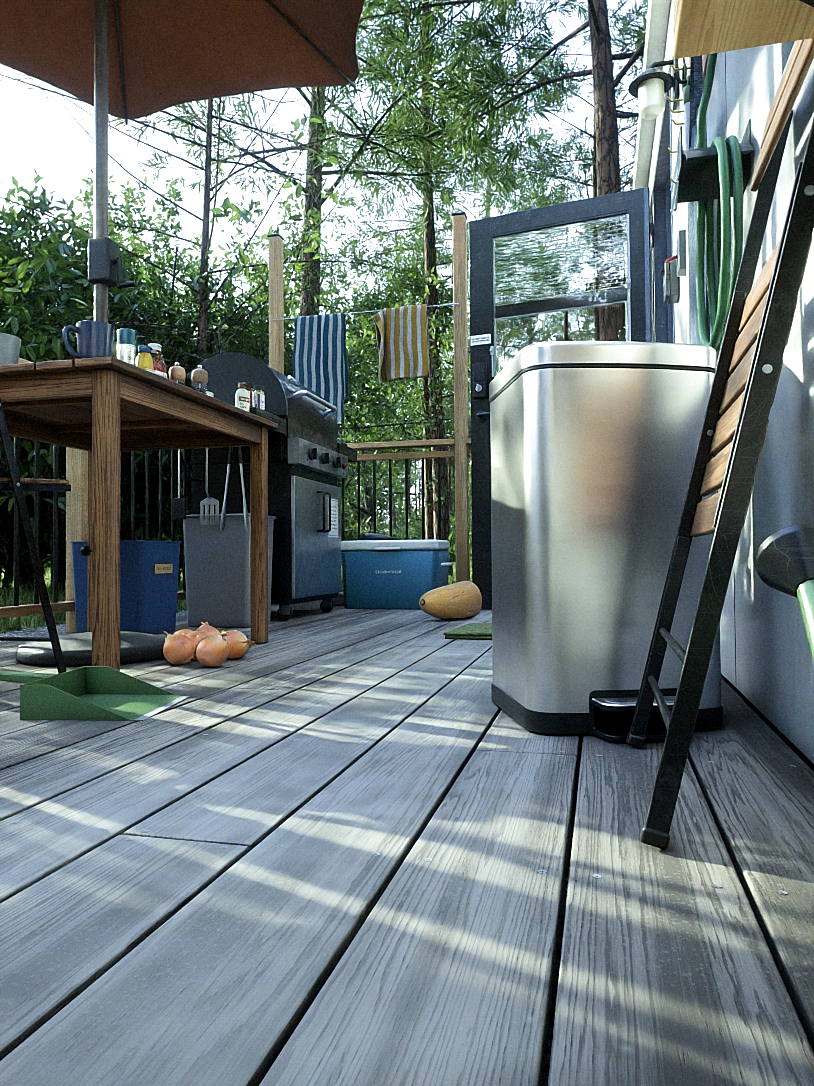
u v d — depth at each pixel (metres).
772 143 0.971
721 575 0.717
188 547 3.120
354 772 0.995
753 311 0.984
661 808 0.726
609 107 10.556
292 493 3.342
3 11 2.647
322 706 1.439
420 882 0.658
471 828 0.787
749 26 0.656
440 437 18.360
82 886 0.655
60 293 5.587
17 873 0.683
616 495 1.195
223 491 3.419
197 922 0.588
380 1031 0.452
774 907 0.607
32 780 0.970
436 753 1.089
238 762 1.052
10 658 2.172
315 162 12.706
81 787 0.939
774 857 0.707
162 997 0.488
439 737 1.185
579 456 1.194
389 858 0.711
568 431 1.196
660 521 1.203
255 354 6.632
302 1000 0.485
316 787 0.933
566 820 0.809
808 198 0.706
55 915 0.602
